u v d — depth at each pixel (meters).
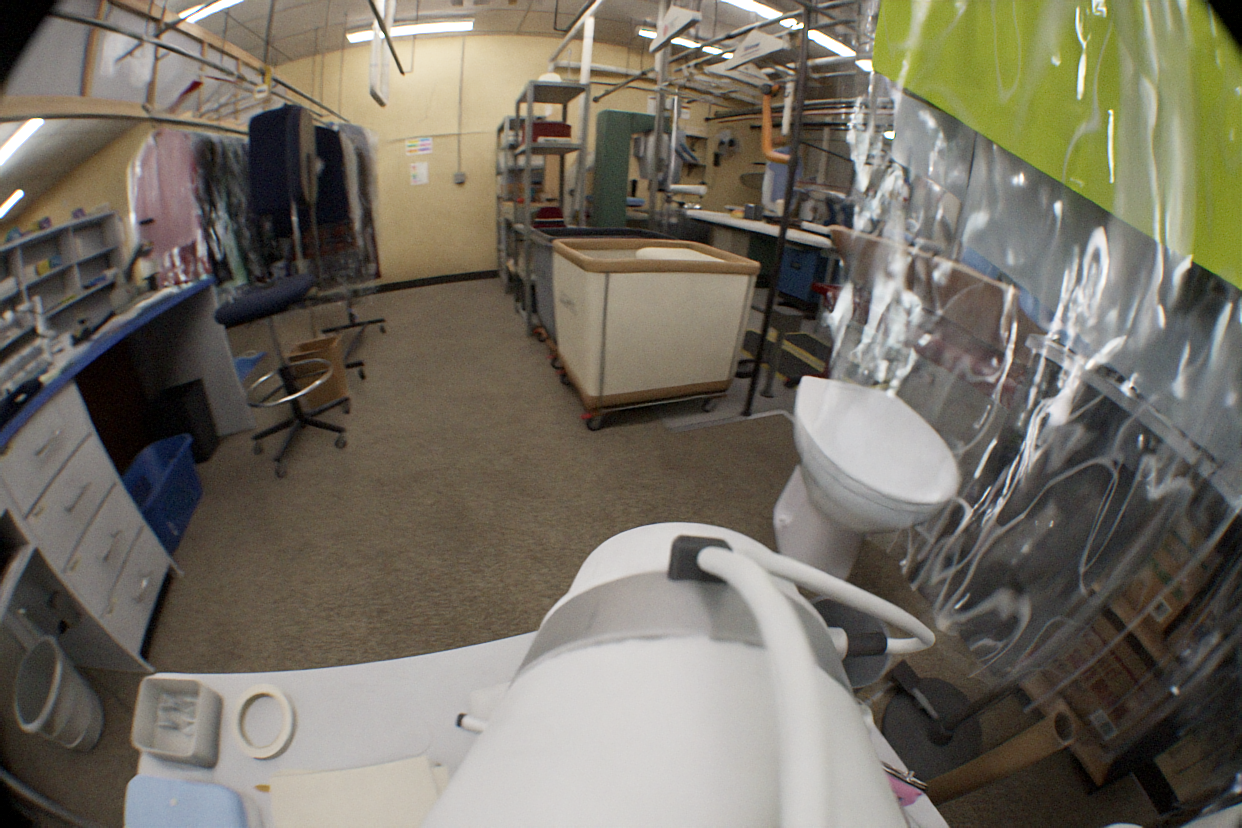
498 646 0.448
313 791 0.218
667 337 1.620
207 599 0.802
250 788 0.205
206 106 1.061
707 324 1.657
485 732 0.052
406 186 3.358
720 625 0.060
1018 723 0.646
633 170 4.205
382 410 1.840
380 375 2.165
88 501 0.427
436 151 3.278
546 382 2.174
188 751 0.192
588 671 0.054
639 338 1.573
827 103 2.643
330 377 1.763
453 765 0.315
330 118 2.552
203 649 0.665
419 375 2.180
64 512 0.319
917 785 0.237
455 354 2.446
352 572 1.050
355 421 1.742
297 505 1.236
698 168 4.449
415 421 1.777
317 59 2.074
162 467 1.049
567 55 3.128
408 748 0.318
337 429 1.507
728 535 0.122
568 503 1.415
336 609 0.930
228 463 1.360
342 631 0.878
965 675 0.829
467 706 0.376
